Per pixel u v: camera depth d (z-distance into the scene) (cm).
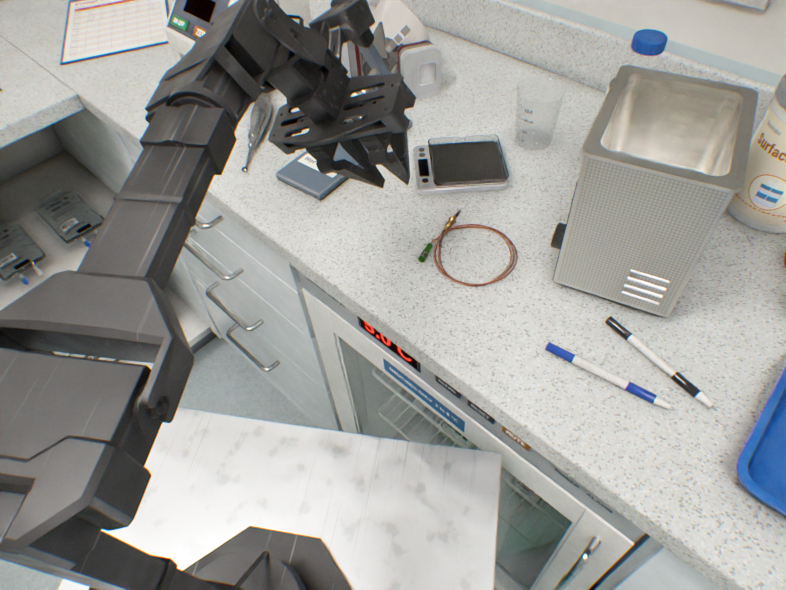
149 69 105.1
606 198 53.9
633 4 83.0
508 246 70.5
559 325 62.4
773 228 69.1
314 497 65.7
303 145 52.9
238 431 71.7
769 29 72.8
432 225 73.7
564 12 91.5
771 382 56.5
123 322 26.6
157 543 63.0
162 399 26.0
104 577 27.2
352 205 77.1
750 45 75.4
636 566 64.6
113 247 29.9
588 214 56.3
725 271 66.2
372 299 66.2
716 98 57.7
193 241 116.8
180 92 35.0
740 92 56.2
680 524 48.1
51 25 120.2
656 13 81.5
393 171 54.1
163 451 70.3
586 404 56.0
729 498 49.3
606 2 85.7
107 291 27.6
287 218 76.0
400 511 64.2
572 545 72.1
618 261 58.8
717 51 78.8
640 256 57.0
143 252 29.6
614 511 58.6
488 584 58.7
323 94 47.2
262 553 53.7
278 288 94.2
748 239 69.4
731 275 65.8
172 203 31.4
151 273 29.3
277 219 76.0
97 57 109.1
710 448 52.4
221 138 35.2
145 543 63.1
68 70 106.6
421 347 61.5
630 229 55.2
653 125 62.9
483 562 60.2
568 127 86.4
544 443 54.1
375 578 59.7
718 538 47.2
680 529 47.8
